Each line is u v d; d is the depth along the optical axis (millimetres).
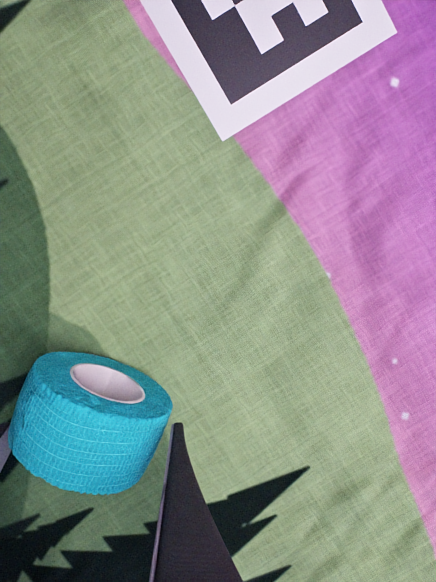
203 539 130
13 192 200
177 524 135
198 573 120
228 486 224
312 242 209
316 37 197
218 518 226
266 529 228
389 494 229
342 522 230
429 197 209
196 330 212
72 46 193
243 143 202
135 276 208
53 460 156
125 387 198
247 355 215
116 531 224
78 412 154
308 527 229
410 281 214
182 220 205
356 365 219
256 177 204
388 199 208
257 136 202
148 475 221
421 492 230
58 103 196
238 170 203
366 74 200
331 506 229
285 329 215
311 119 202
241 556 230
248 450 222
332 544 231
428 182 208
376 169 206
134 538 225
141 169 201
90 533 224
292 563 232
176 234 206
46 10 190
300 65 198
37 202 201
